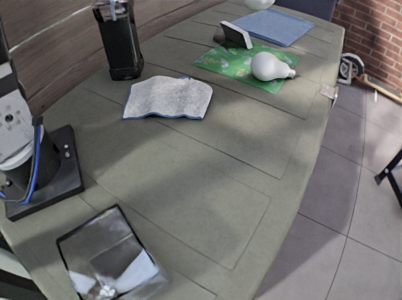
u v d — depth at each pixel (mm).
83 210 284
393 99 1301
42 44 398
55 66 456
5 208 263
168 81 422
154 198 296
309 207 841
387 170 811
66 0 390
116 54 418
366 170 933
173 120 386
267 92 431
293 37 601
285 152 339
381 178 855
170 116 386
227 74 468
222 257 246
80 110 414
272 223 271
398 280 588
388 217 770
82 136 370
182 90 405
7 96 196
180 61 509
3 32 180
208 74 471
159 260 245
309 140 355
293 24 675
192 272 238
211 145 350
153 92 396
